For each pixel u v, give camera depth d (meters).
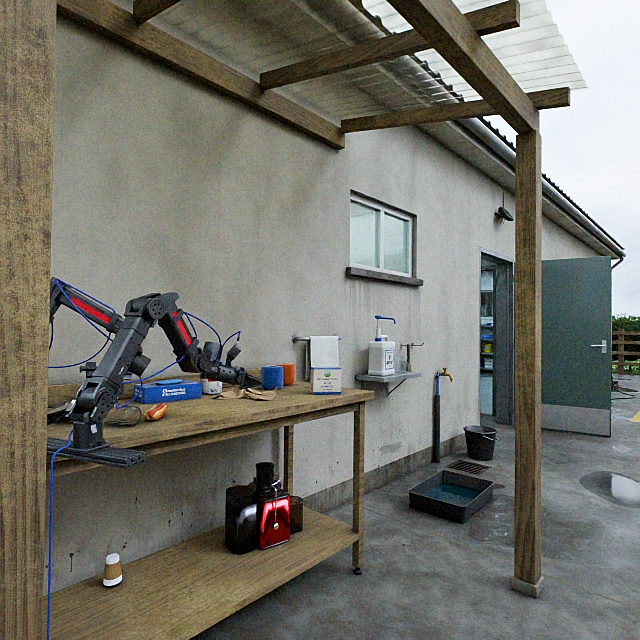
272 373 2.067
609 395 4.728
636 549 2.314
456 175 4.156
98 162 1.734
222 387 2.120
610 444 4.449
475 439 3.854
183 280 2.010
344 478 2.880
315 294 2.677
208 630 1.661
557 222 6.752
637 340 12.076
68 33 1.655
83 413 1.014
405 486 3.199
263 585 1.625
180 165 2.001
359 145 3.016
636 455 4.065
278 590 1.918
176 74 1.988
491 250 4.806
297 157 2.565
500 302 5.415
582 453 4.111
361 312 3.026
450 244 4.056
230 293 2.205
